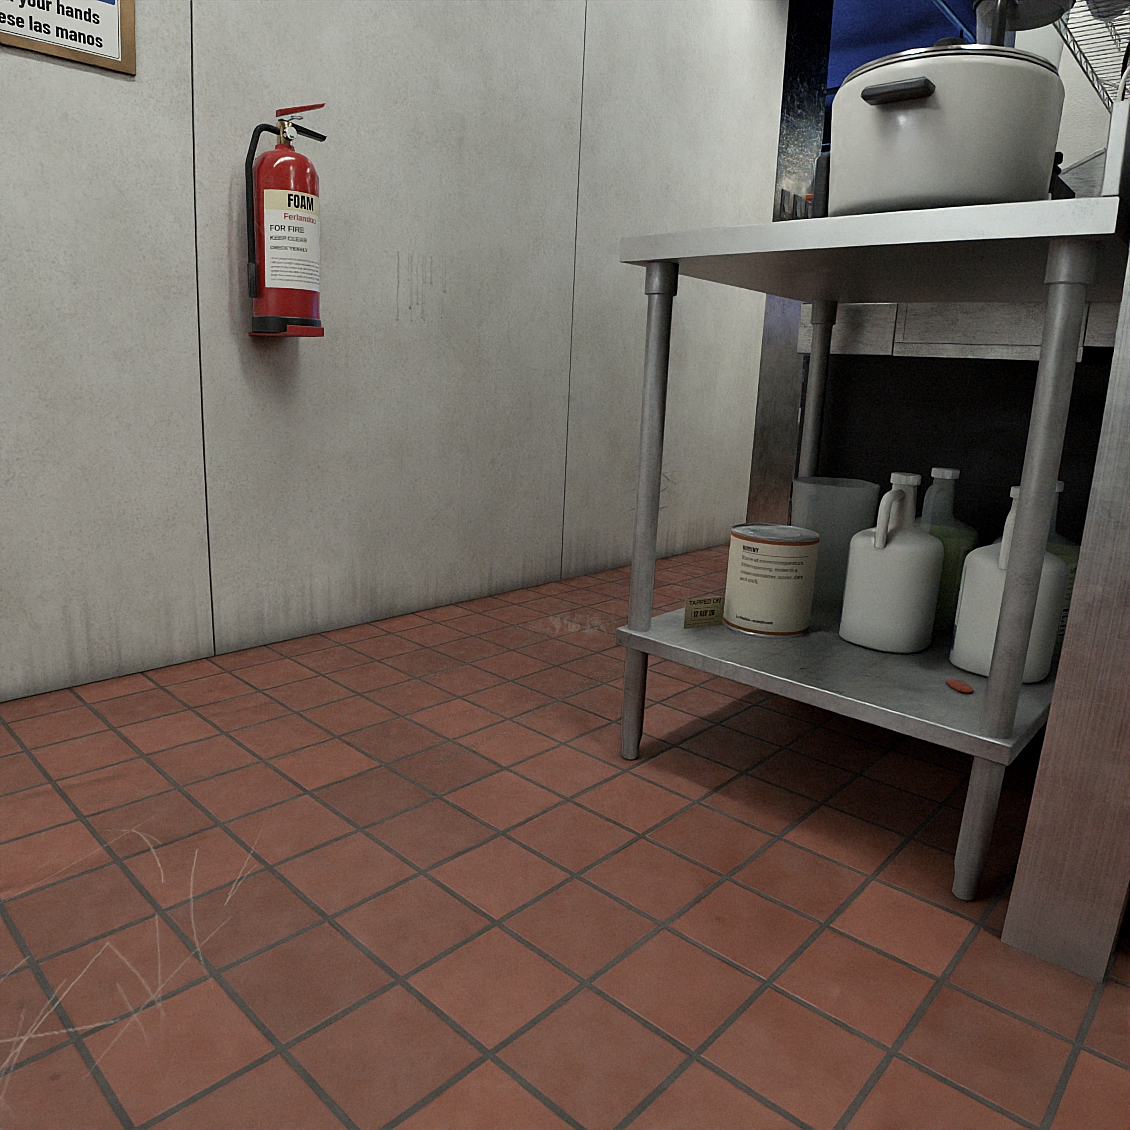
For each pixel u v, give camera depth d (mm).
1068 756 947
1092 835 939
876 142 1076
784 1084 803
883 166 1074
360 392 2104
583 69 2456
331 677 1846
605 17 2479
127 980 899
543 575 2749
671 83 2762
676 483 3218
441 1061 817
